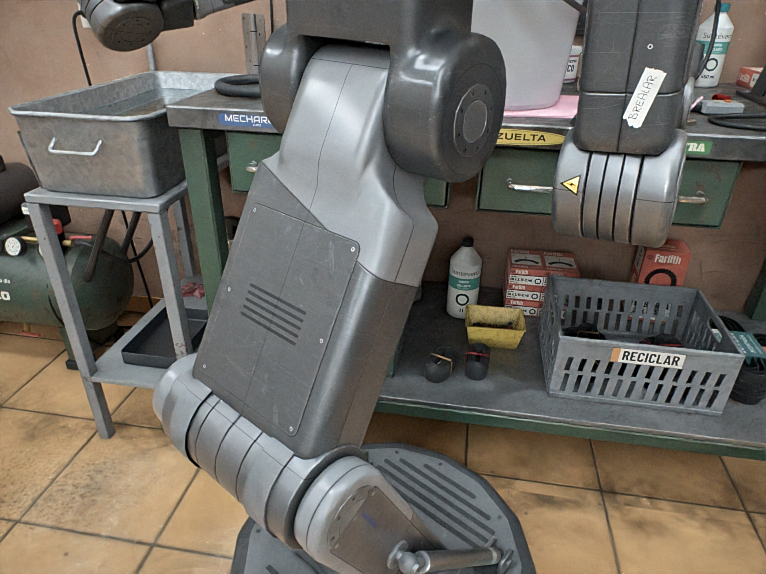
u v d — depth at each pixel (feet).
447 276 5.923
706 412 4.081
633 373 4.406
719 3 3.903
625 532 4.195
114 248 5.587
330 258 1.707
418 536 2.194
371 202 1.644
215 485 4.517
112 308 5.590
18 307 5.324
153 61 5.251
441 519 3.284
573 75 4.378
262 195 1.923
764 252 5.240
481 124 1.670
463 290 5.068
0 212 5.181
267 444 1.765
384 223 1.616
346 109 1.692
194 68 5.302
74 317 4.332
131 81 4.836
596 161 1.406
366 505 1.763
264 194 1.918
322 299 1.707
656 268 4.966
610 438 4.041
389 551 2.028
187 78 5.161
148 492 4.444
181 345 4.261
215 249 3.817
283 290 1.809
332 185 1.728
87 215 6.315
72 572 3.836
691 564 3.971
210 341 1.993
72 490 4.448
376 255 1.627
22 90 5.708
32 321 5.498
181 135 3.454
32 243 5.339
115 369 4.696
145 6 2.445
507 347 4.789
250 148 3.405
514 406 4.151
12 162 5.551
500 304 5.475
